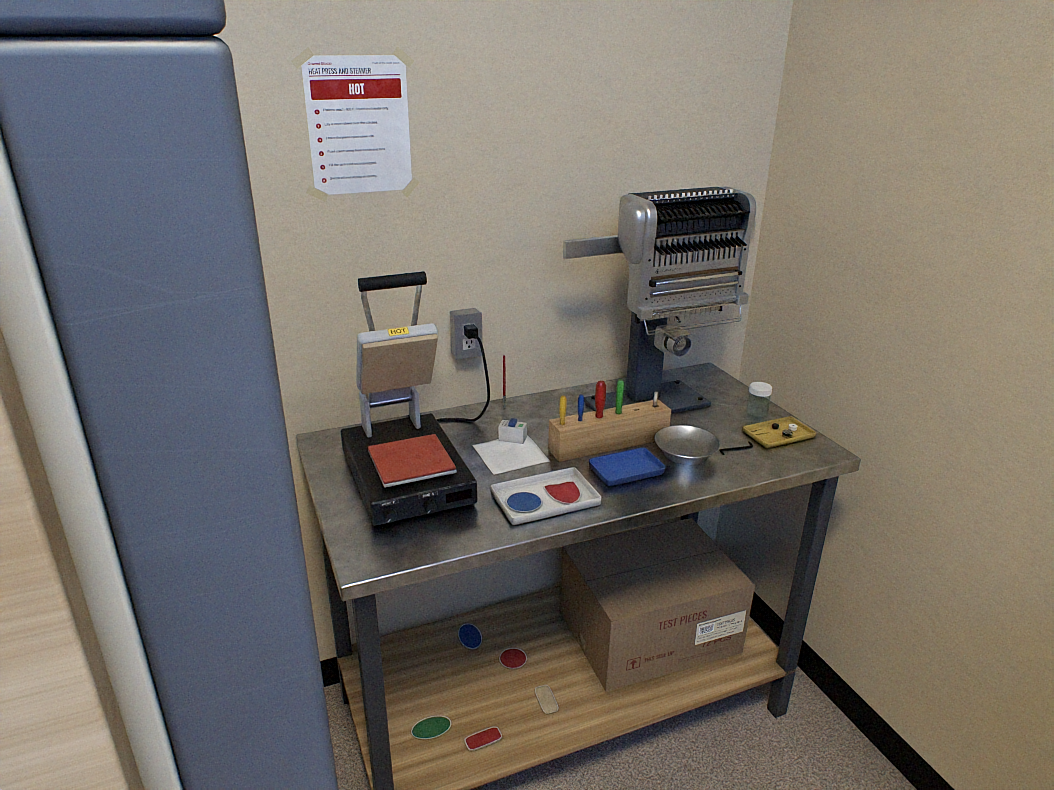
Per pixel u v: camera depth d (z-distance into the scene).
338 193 1.673
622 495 1.617
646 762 2.005
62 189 0.172
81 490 0.202
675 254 1.683
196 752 0.251
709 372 2.192
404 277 1.475
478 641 2.144
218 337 0.199
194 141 0.178
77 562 0.209
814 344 2.031
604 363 2.140
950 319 1.638
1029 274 1.462
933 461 1.737
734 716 2.141
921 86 1.613
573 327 2.051
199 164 0.181
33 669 0.198
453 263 1.844
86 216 0.176
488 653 2.109
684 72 1.872
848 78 1.787
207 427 0.208
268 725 0.258
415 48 1.613
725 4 1.841
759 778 1.965
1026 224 1.452
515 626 2.204
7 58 0.159
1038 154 1.411
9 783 0.209
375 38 1.576
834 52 1.813
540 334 2.020
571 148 1.840
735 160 2.033
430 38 1.617
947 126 1.572
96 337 0.188
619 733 1.886
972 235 1.559
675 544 2.168
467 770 1.778
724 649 2.085
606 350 2.124
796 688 2.233
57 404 0.191
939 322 1.664
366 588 1.370
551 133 1.805
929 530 1.778
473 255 1.855
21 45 0.160
